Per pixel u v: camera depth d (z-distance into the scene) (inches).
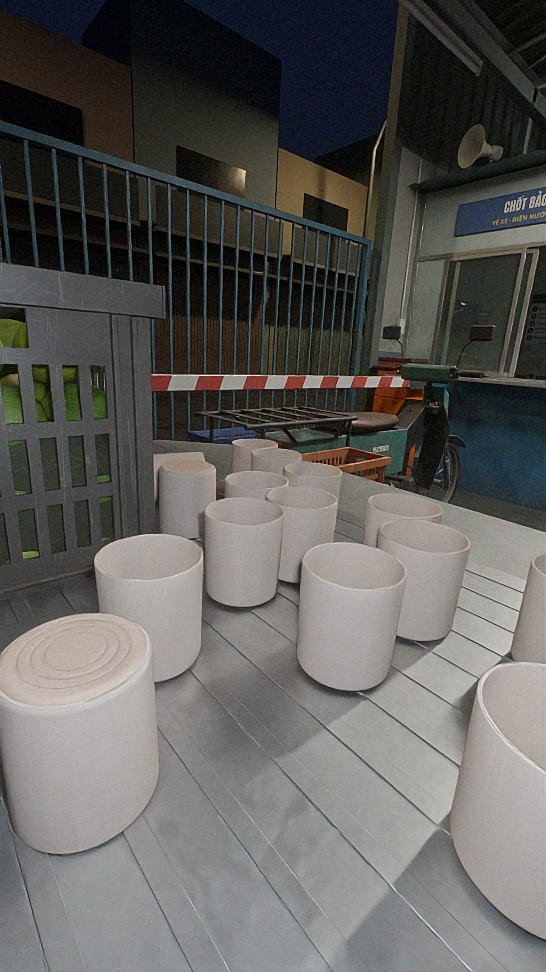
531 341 180.61
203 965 7.03
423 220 143.66
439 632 15.36
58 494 16.77
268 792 9.95
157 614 12.08
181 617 12.57
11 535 16.06
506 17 162.95
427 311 147.87
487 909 7.99
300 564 18.52
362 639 12.30
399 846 8.97
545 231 118.78
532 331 179.75
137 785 9.01
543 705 9.36
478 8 158.10
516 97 114.46
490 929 7.71
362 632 12.22
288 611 17.02
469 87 147.93
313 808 9.65
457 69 141.80
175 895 7.92
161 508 23.01
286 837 9.03
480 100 153.54
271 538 16.41
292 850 8.80
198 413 68.27
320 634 12.67
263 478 22.96
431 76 135.04
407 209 139.67
